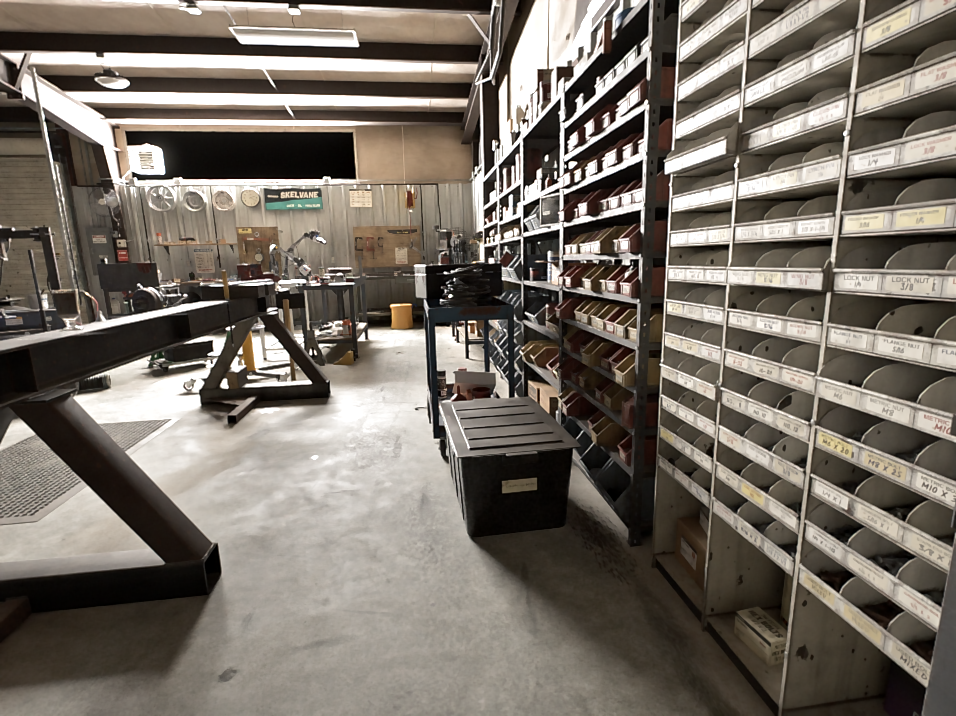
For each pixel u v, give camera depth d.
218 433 3.235
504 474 1.892
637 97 1.583
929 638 0.871
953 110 0.840
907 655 0.819
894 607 0.934
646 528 1.856
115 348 2.011
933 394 0.772
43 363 1.618
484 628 1.465
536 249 4.488
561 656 1.355
